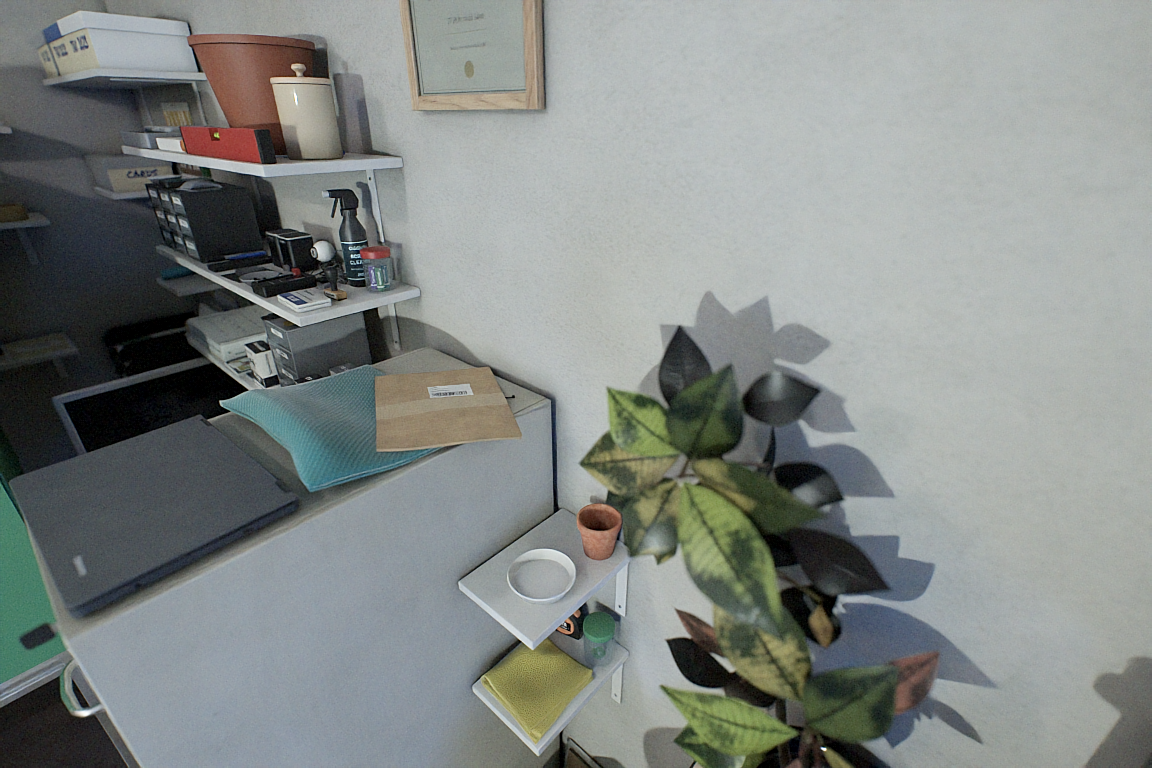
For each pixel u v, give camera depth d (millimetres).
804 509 457
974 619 624
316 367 1225
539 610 865
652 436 580
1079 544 532
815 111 559
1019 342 511
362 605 785
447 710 1014
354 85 1085
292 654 721
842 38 523
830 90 544
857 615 725
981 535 589
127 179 1902
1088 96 429
